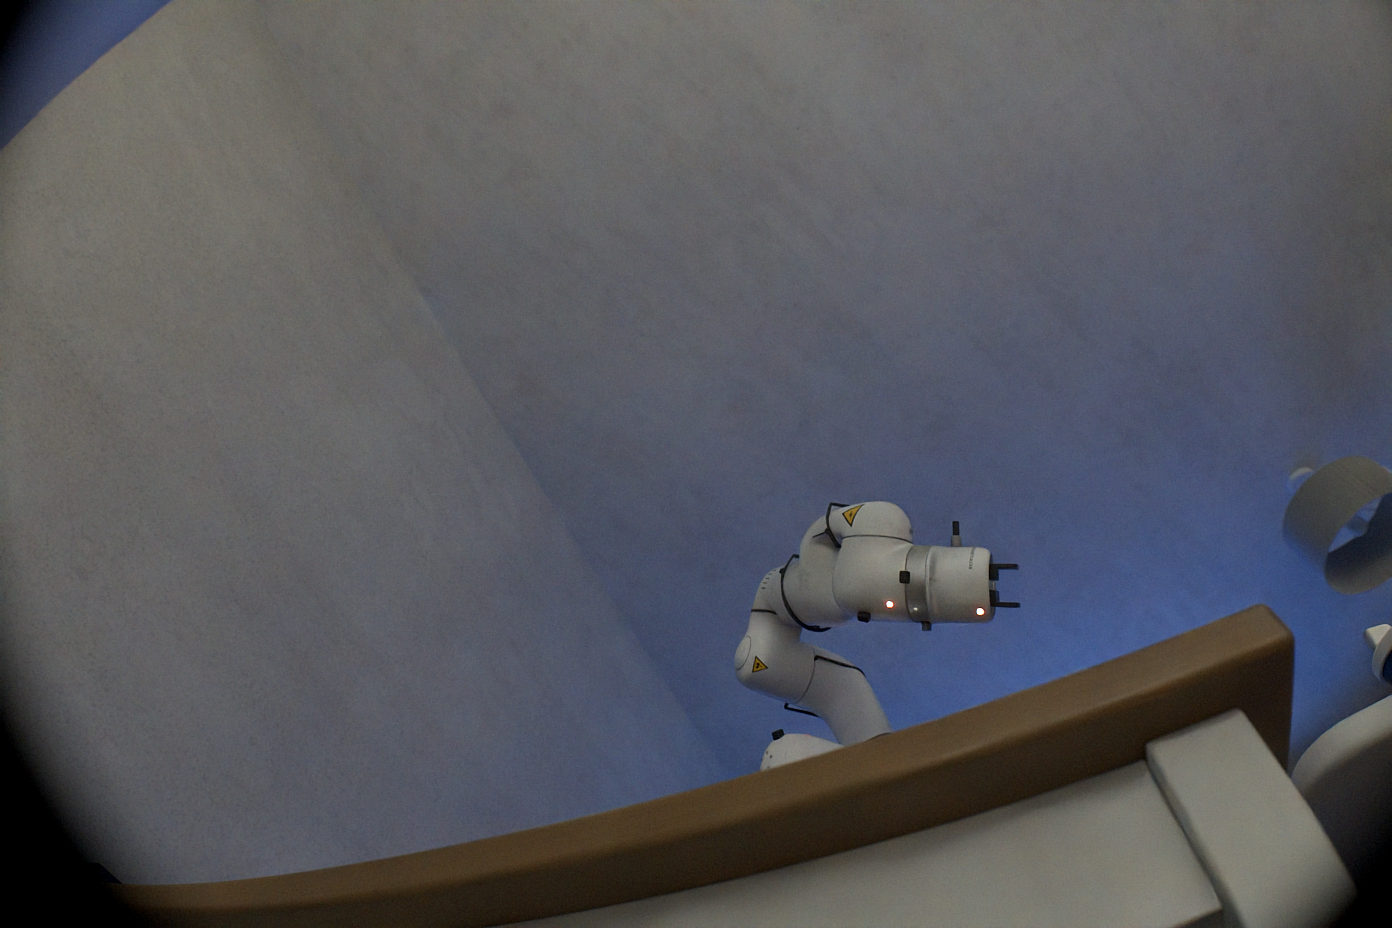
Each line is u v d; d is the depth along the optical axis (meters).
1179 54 1.641
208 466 1.045
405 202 1.772
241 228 1.295
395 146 1.714
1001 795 0.286
